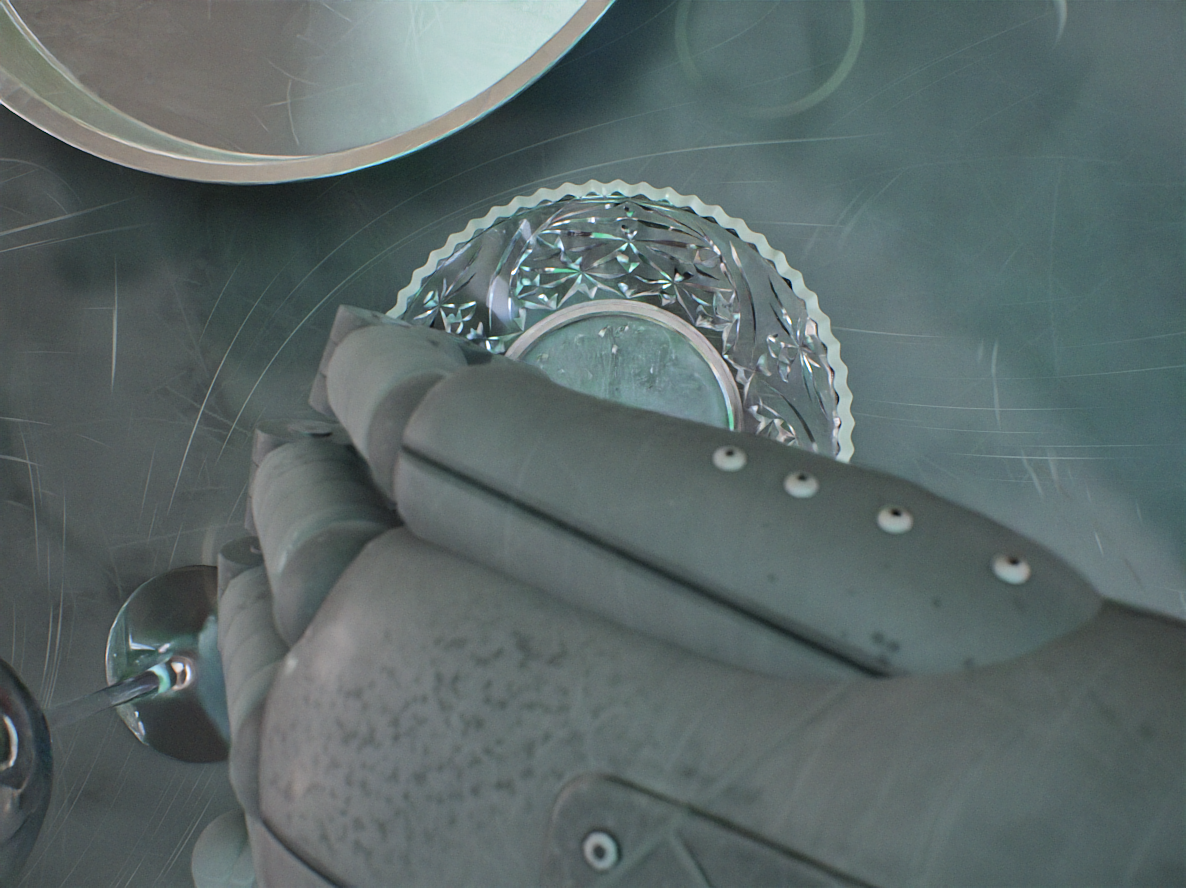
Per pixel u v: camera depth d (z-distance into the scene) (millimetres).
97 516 372
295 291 363
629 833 79
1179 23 323
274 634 130
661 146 345
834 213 337
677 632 84
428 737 90
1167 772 66
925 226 333
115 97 368
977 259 331
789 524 82
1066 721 69
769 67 340
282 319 363
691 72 344
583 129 349
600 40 348
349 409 116
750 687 80
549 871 82
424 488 95
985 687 72
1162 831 65
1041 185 329
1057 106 328
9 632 377
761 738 77
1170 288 323
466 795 87
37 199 376
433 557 97
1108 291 326
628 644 85
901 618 76
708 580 82
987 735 70
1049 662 72
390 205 358
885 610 77
